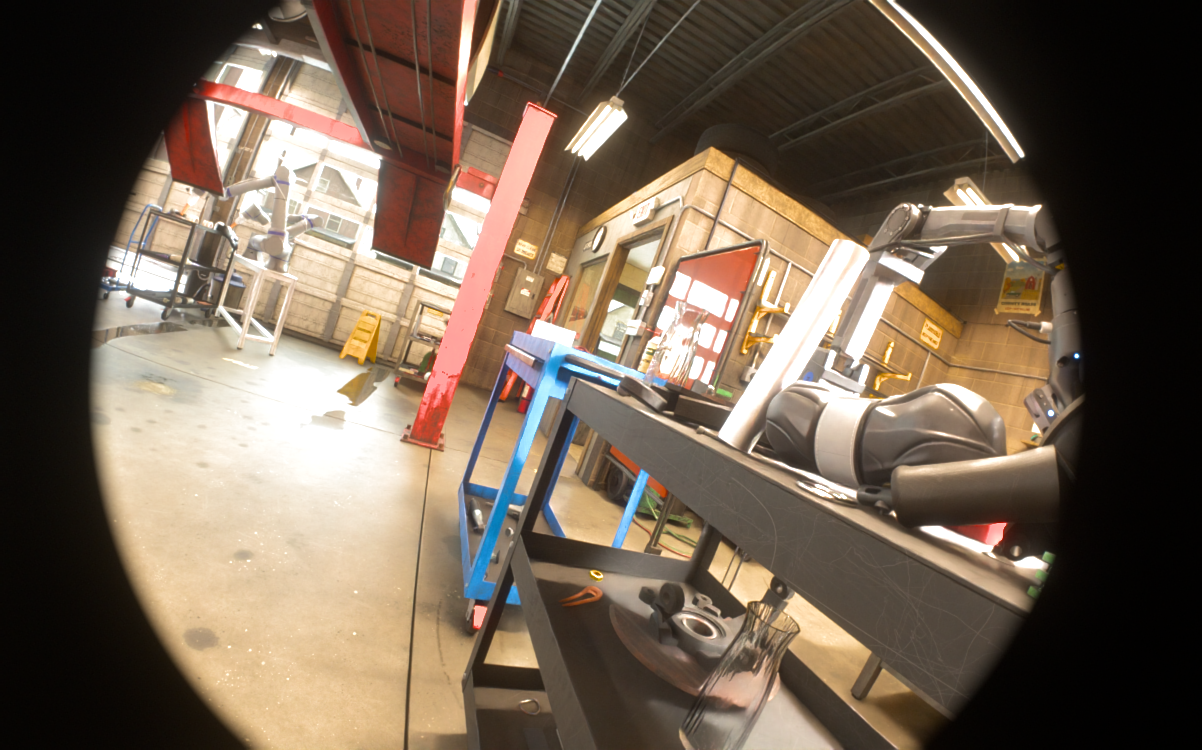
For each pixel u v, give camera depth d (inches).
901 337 154.24
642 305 128.71
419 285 217.59
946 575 7.44
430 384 107.83
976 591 6.81
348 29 53.36
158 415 66.37
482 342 234.73
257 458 68.31
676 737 19.94
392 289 215.15
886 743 19.83
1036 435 124.09
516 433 160.62
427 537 65.87
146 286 168.82
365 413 117.38
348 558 52.94
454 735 33.82
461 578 58.43
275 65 178.74
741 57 165.89
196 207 179.51
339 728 30.03
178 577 36.68
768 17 142.62
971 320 162.48
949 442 11.36
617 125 151.77
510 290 234.45
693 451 16.28
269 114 87.23
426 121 79.65
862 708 55.48
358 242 205.24
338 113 190.42
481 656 34.51
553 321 221.06
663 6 154.48
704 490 15.02
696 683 22.98
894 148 184.70
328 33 49.82
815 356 28.10
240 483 58.83
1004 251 127.73
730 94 194.48
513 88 216.00
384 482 79.36
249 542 47.48
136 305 129.79
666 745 19.22
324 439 88.23
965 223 19.43
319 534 55.36
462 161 213.10
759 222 126.88
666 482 17.25
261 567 44.38
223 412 80.06
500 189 104.77
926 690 6.87
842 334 27.13
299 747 26.59
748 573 99.17
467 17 42.56
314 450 80.91
